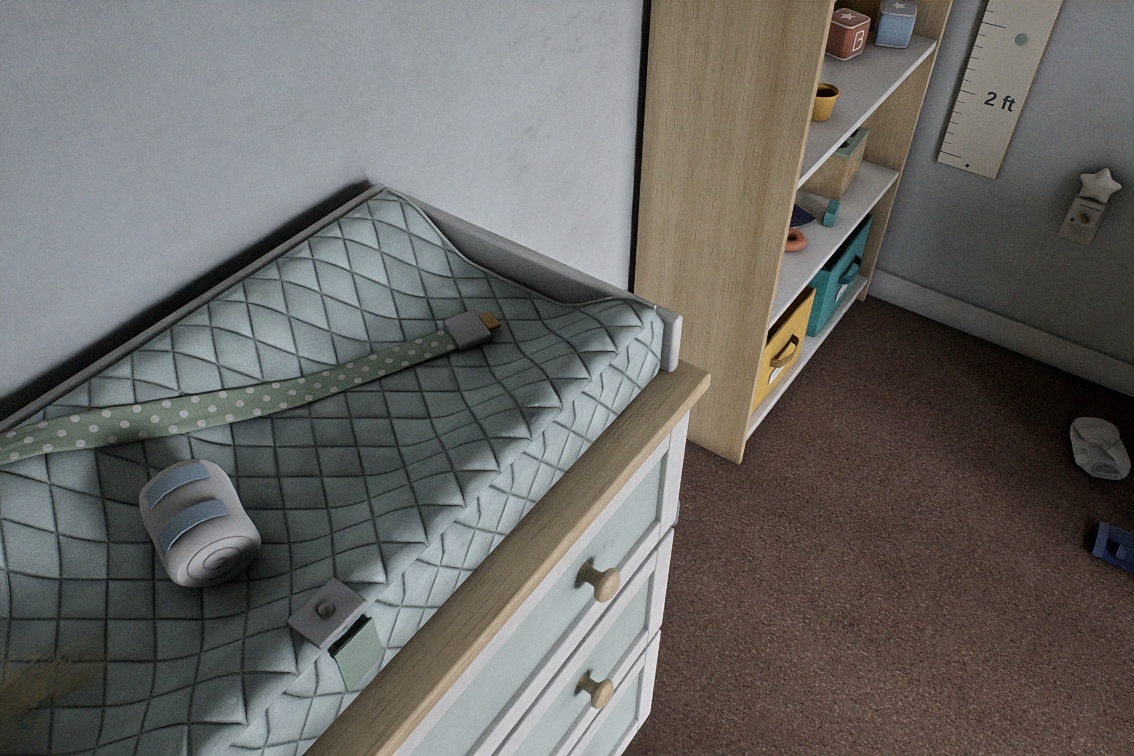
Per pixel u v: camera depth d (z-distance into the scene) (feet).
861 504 6.375
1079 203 6.404
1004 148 6.579
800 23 4.388
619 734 4.642
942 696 5.364
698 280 5.786
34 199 2.590
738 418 6.331
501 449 2.552
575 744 3.918
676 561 6.041
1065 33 5.942
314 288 3.138
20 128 2.477
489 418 2.680
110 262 2.875
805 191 6.831
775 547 6.119
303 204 3.450
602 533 3.081
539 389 2.724
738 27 4.594
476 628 2.476
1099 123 6.136
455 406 2.906
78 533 2.537
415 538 2.336
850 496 6.426
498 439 2.580
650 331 2.953
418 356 3.074
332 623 2.134
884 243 7.664
